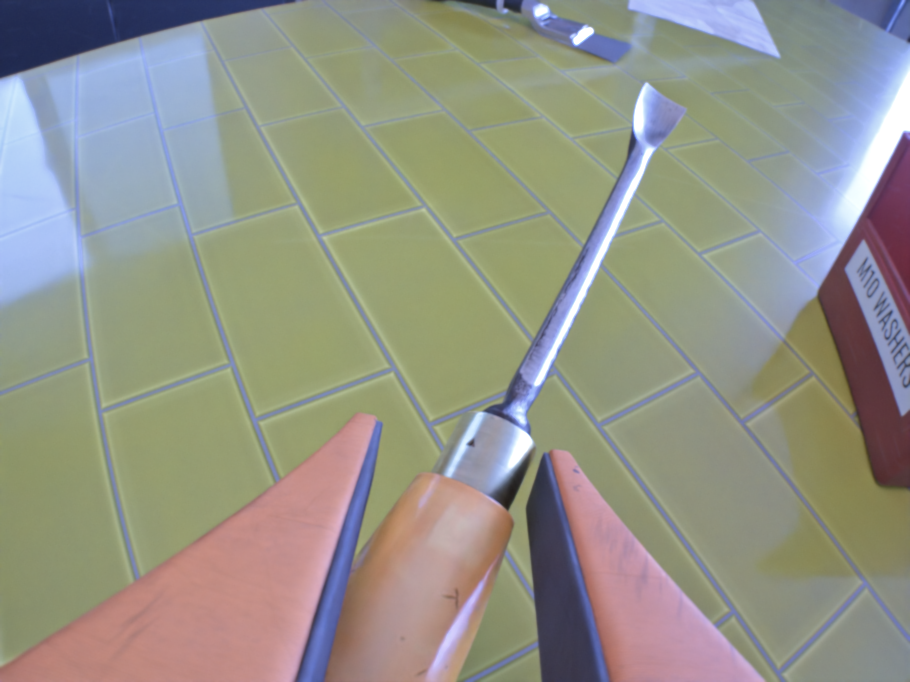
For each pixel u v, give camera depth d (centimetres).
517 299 31.4
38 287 29.3
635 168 13.9
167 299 29.5
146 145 38.8
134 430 24.4
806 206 40.8
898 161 25.4
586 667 5.7
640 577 7.0
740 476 25.3
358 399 26.6
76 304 28.7
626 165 14.0
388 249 33.1
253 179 36.5
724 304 32.6
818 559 22.6
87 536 20.9
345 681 7.3
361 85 45.7
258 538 6.3
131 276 30.3
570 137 42.8
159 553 21.0
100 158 37.6
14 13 80.2
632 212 37.4
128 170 36.7
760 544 23.1
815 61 66.5
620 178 13.7
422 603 8.0
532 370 11.0
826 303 32.6
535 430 26.3
